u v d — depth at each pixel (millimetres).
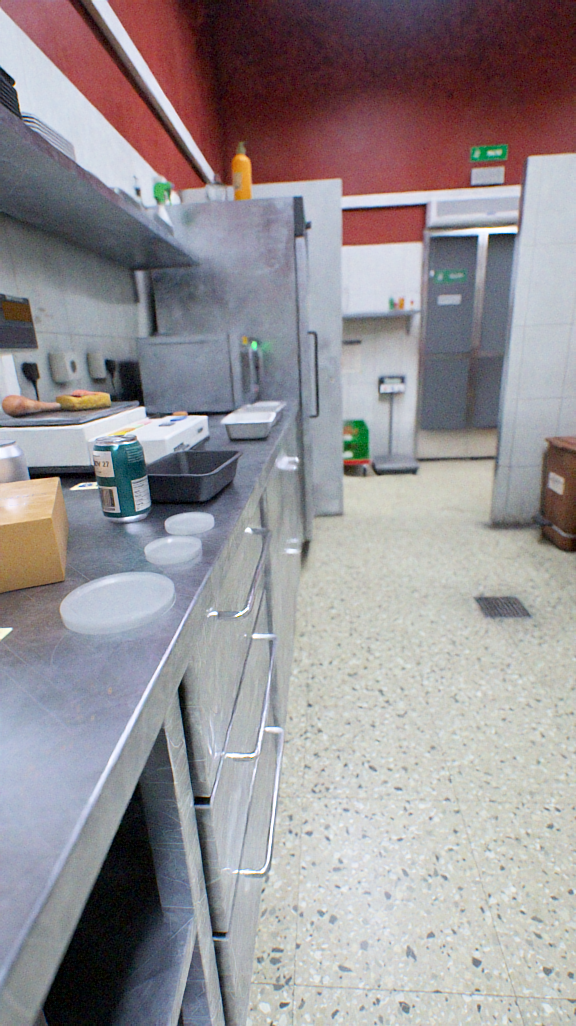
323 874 1086
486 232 4256
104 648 379
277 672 1159
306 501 2560
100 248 1711
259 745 688
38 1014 395
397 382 4654
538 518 2805
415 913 1004
